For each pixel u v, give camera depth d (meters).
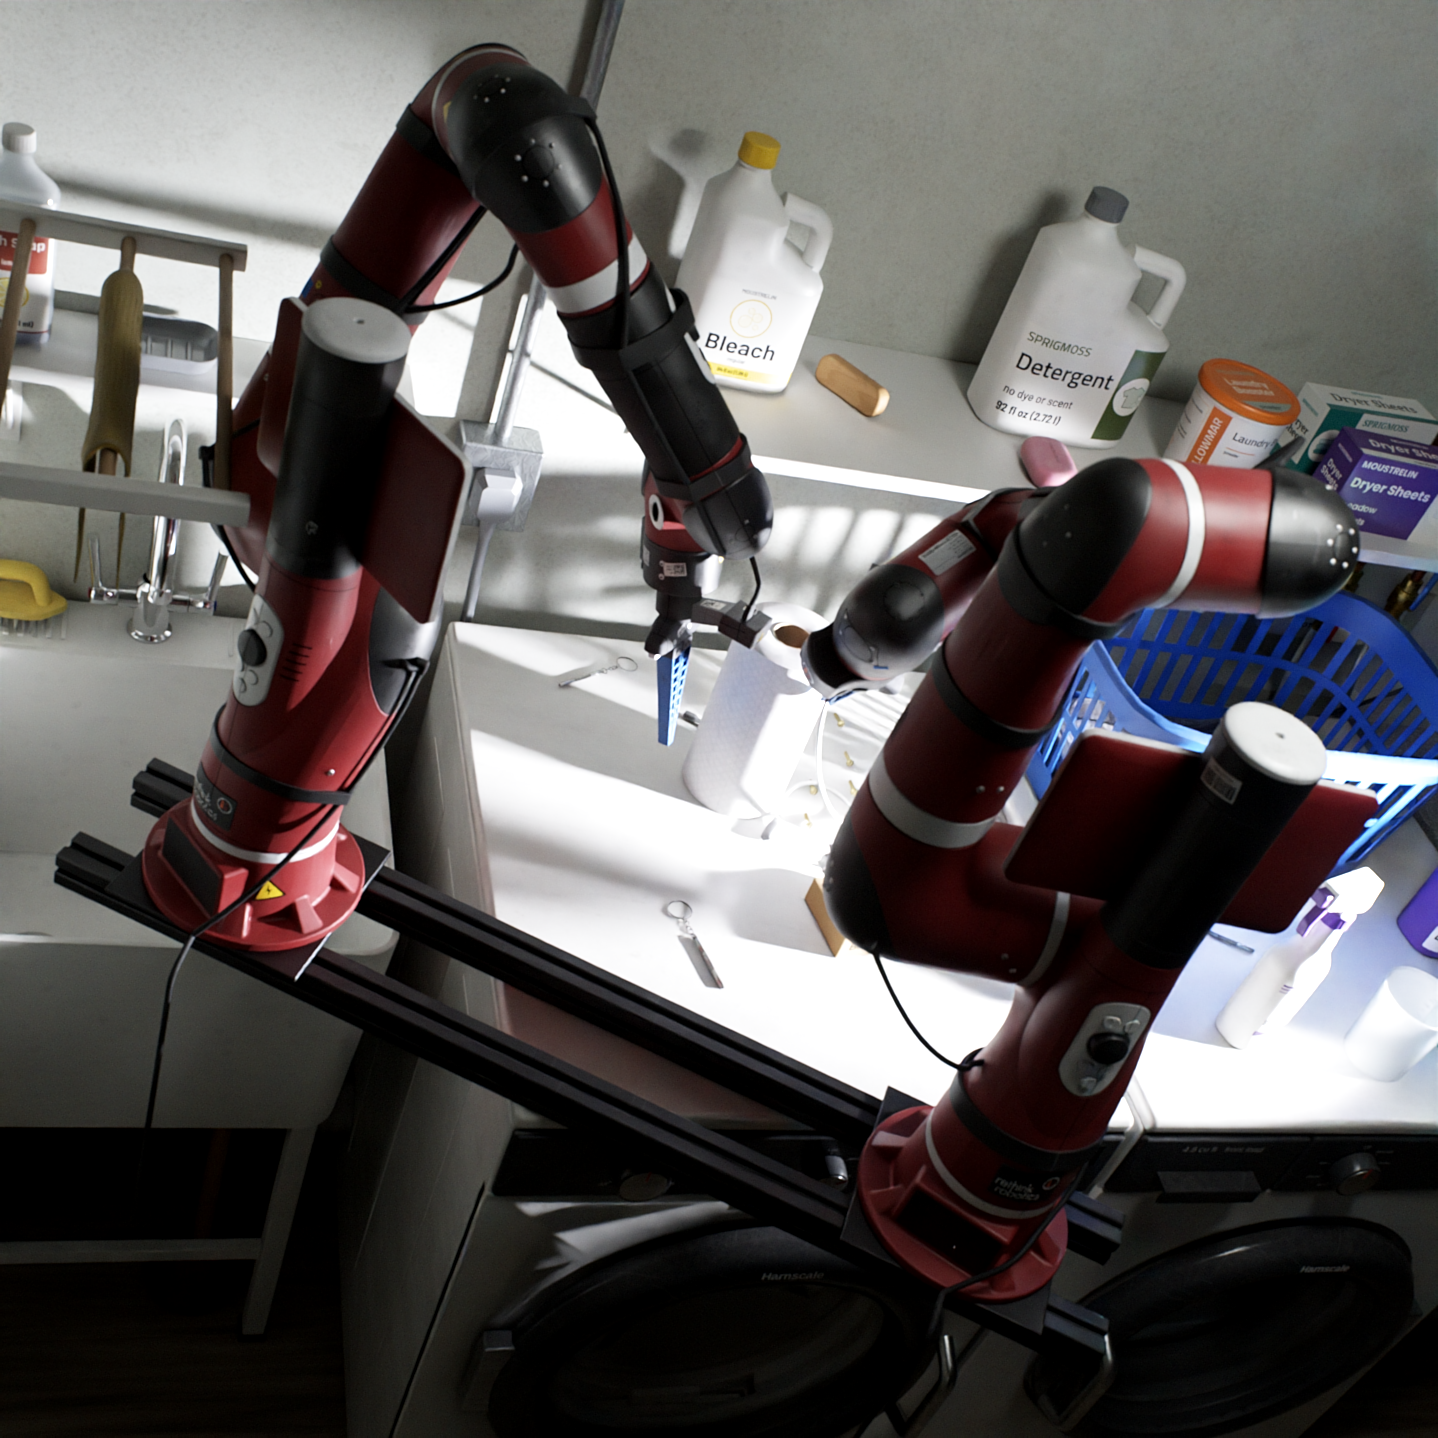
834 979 1.857
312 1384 2.367
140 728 2.135
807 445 1.864
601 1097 1.601
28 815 2.184
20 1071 1.869
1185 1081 1.903
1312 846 1.343
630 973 1.774
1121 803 1.306
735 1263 1.789
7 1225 2.405
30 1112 1.926
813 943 1.889
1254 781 1.228
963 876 1.379
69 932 2.153
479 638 2.113
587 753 2.013
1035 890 1.407
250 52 1.720
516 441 2.052
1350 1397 2.887
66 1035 1.838
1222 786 1.246
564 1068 1.605
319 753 1.496
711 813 2.000
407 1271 2.004
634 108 1.839
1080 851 1.338
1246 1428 2.500
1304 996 1.931
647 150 1.874
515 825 1.887
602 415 2.095
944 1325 2.075
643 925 1.831
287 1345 2.398
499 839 1.863
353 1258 2.345
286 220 1.846
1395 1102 1.983
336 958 1.621
